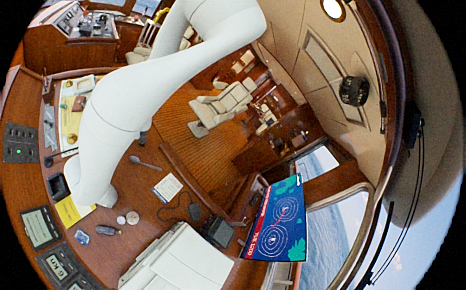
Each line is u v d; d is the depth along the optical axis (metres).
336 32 0.175
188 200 0.543
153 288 0.132
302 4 0.184
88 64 0.499
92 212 0.195
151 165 0.499
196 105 1.610
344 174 0.644
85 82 0.300
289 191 0.779
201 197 0.580
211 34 0.094
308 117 2.039
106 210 0.245
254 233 0.624
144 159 0.487
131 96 0.082
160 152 0.575
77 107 0.251
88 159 0.081
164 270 0.193
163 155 0.580
